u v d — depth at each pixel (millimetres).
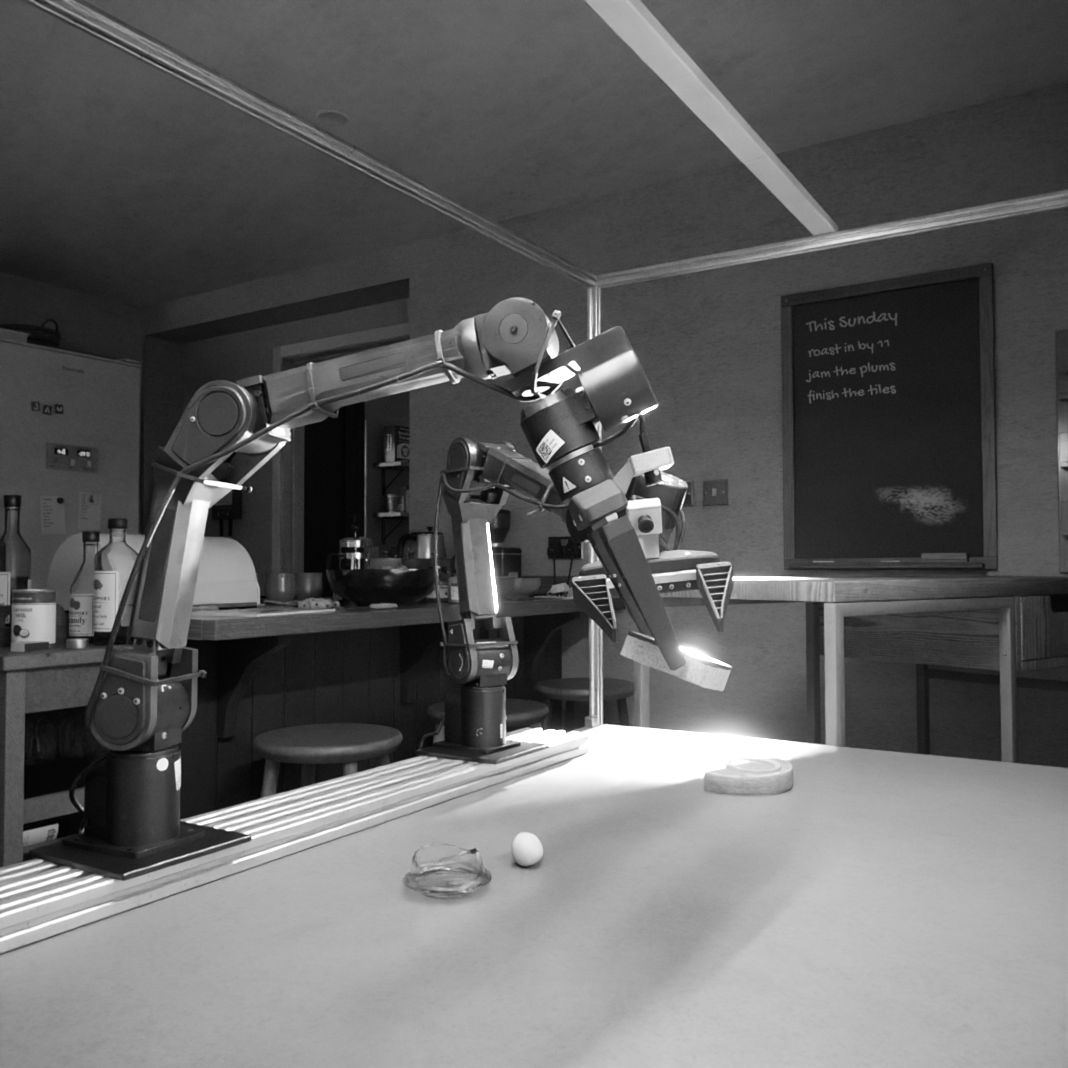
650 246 3278
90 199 3403
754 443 3059
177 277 4316
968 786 1277
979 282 2692
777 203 3038
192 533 897
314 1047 588
